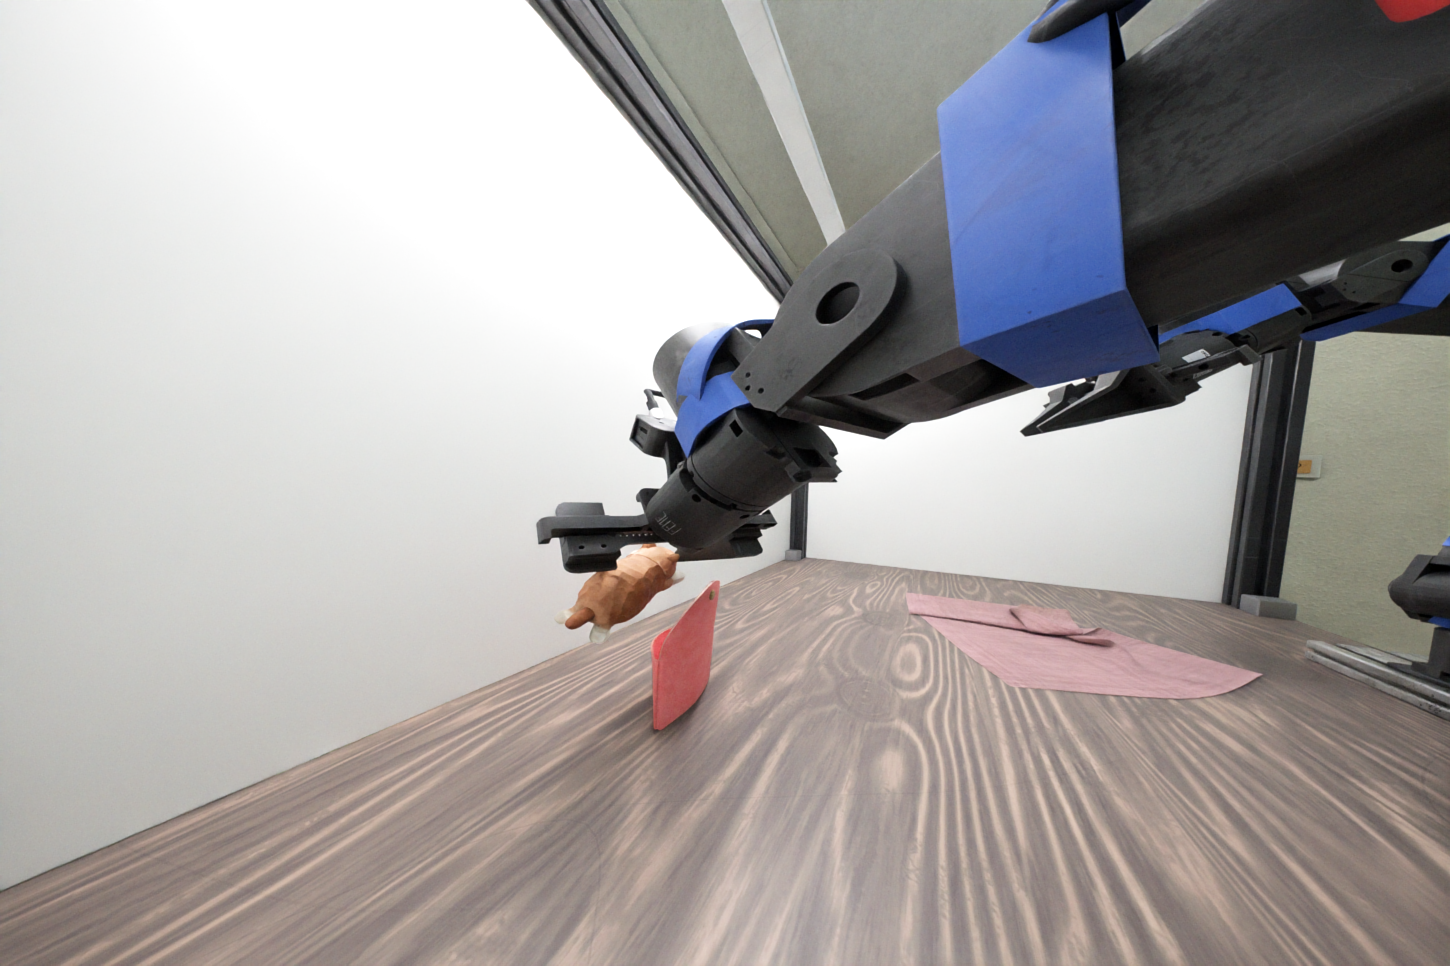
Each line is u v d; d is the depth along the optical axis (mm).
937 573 835
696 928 150
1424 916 157
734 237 652
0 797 161
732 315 684
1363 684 351
